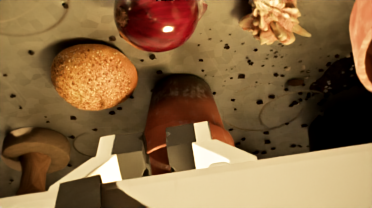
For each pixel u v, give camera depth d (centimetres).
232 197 11.8
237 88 51.5
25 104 51.4
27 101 51.0
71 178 15.2
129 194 12.5
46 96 50.6
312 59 48.6
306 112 55.8
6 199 13.2
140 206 12.0
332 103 54.7
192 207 11.6
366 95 53.9
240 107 54.2
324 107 55.2
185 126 17.7
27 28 42.9
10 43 44.2
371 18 27.7
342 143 51.7
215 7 42.4
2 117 52.9
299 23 44.5
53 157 56.0
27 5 40.9
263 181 12.2
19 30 43.0
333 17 44.2
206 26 44.1
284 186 11.9
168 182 12.7
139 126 55.9
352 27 30.3
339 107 54.4
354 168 12.2
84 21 42.7
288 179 12.1
